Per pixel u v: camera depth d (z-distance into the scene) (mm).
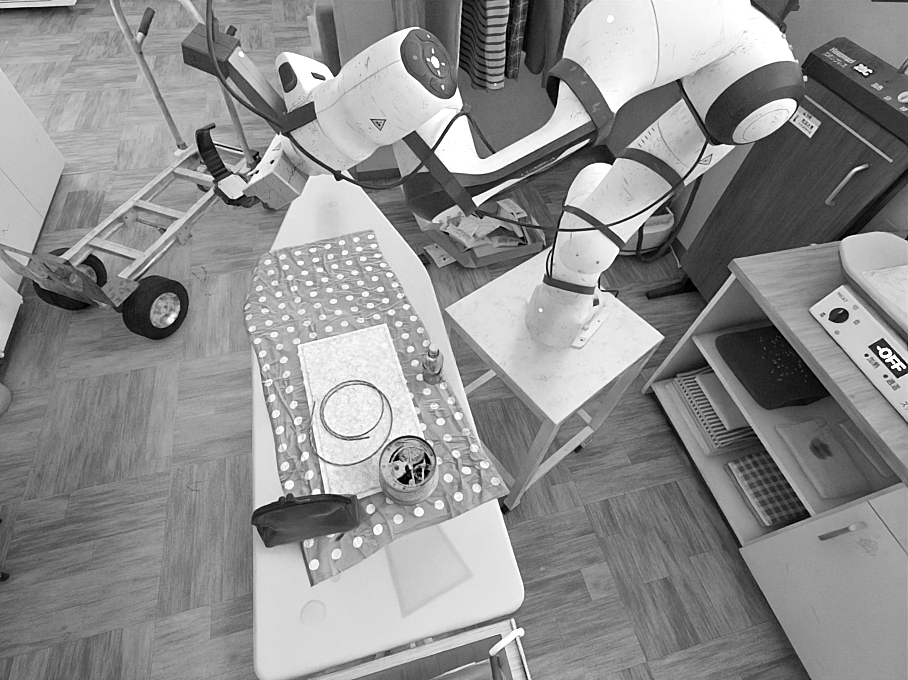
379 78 438
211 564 1444
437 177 520
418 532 729
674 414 1714
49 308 1984
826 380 1057
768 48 522
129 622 1347
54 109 2860
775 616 1432
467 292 2145
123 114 2864
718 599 1452
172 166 2149
